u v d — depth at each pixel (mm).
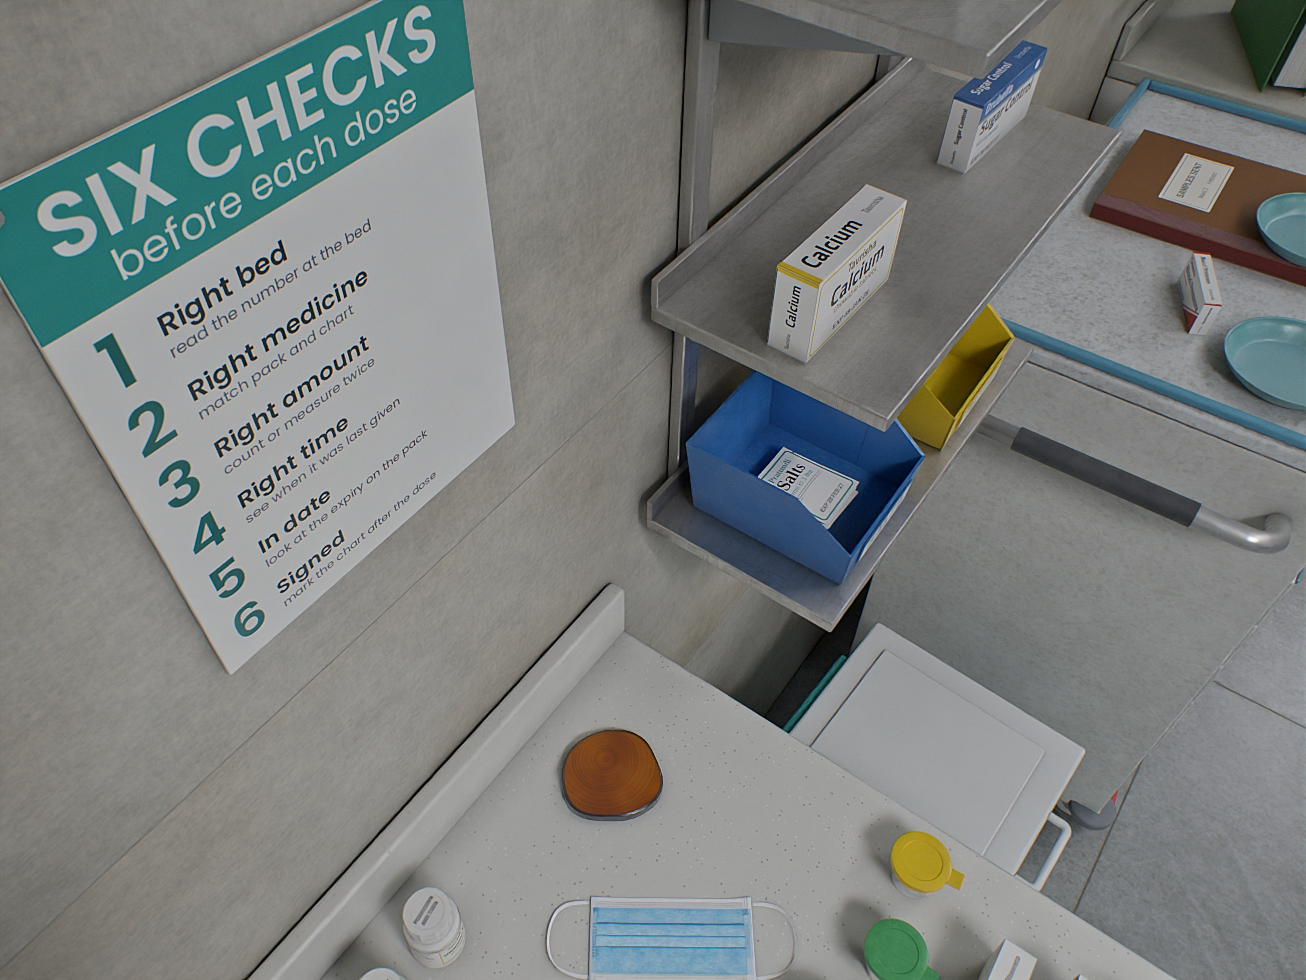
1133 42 1791
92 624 485
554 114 593
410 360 577
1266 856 1816
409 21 467
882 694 1419
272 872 725
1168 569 1302
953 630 1620
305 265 481
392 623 703
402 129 493
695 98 690
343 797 759
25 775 496
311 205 468
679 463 965
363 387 555
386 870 828
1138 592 1353
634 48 628
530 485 774
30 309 383
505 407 682
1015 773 1348
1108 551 1339
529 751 949
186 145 404
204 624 539
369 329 538
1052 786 1342
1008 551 1441
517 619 864
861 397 709
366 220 500
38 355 401
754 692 1797
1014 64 878
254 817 674
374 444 585
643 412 880
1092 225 1362
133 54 378
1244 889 1779
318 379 523
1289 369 1181
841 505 945
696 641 1345
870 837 901
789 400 1002
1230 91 1713
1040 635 1512
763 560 930
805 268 687
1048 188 871
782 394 1003
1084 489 1297
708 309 768
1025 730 1393
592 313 732
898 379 721
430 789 851
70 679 490
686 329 761
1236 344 1200
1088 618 1435
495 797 920
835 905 864
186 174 410
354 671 691
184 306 437
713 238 790
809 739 1380
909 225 837
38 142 365
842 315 744
